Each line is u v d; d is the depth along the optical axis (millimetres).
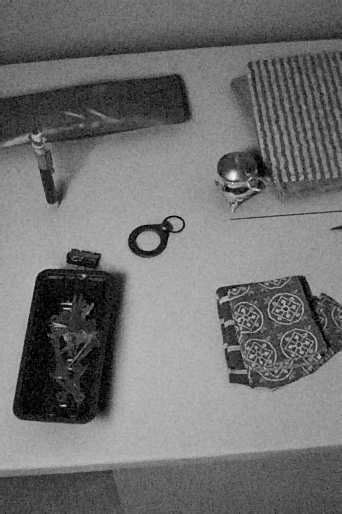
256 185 1347
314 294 1284
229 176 1322
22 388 1179
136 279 1310
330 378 1216
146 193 1388
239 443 1175
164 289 1299
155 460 1173
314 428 1180
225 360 1237
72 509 1965
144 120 1422
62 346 1258
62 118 1417
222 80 1502
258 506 1626
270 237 1337
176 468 1460
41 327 1243
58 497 1980
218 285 1299
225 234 1343
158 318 1276
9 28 1799
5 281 1318
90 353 1251
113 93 1435
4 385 1232
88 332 1244
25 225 1367
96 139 1448
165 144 1436
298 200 1369
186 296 1292
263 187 1384
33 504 1974
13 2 1747
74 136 1424
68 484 1995
